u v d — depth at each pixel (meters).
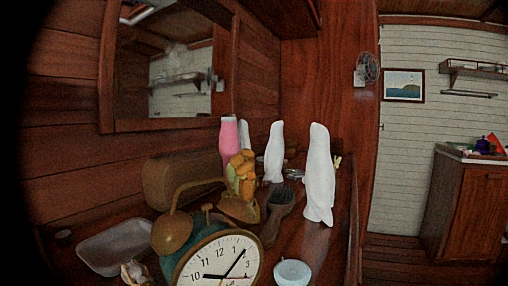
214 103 0.654
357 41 1.029
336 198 0.490
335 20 1.060
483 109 1.205
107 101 0.316
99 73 0.295
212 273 0.146
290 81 1.214
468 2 0.977
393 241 1.508
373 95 1.033
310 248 0.289
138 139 0.411
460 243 0.996
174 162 0.370
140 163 0.418
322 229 0.345
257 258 0.183
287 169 0.736
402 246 1.418
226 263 0.156
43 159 0.217
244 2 0.748
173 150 0.515
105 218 0.314
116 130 0.341
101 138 0.325
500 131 1.149
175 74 0.486
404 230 1.571
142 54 0.385
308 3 0.794
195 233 0.151
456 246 1.008
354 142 1.103
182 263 0.125
